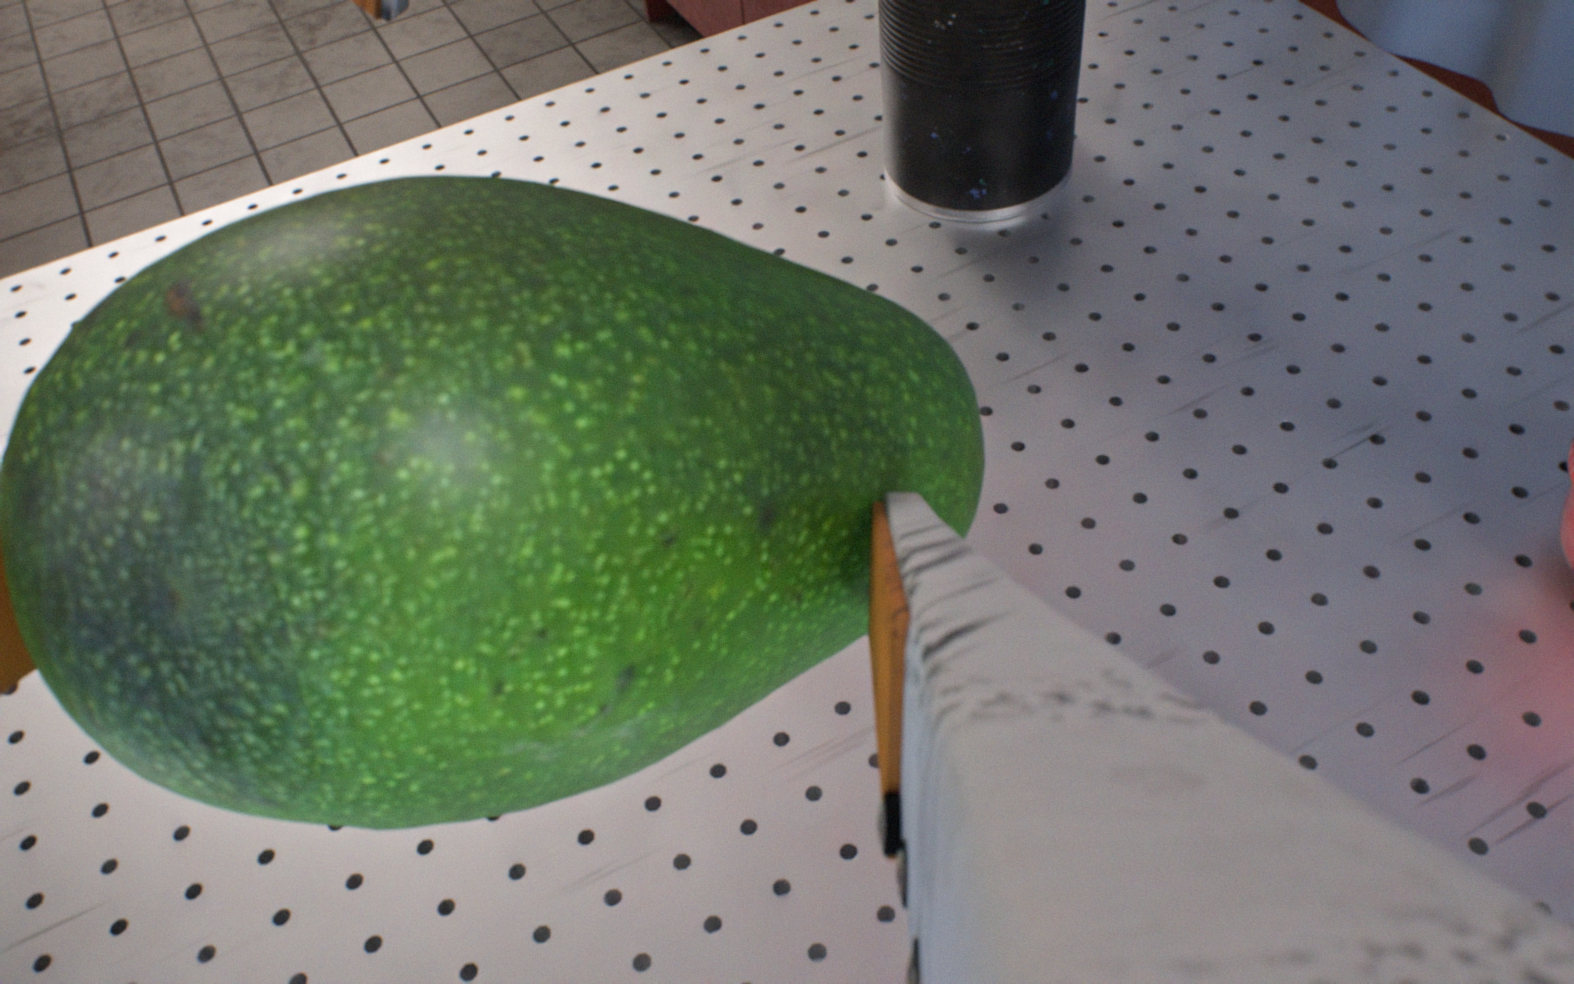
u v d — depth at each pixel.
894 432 0.128
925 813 0.070
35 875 0.451
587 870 0.435
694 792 0.451
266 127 2.355
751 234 0.658
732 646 0.117
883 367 0.129
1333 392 0.551
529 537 0.101
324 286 0.100
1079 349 0.582
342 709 0.101
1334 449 0.530
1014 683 0.071
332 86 2.432
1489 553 0.489
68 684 0.104
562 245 0.110
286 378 0.097
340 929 0.428
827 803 0.444
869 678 0.476
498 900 0.430
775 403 0.116
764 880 0.427
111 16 2.698
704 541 0.110
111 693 0.102
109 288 0.674
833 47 0.772
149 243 0.698
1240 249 0.618
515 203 0.113
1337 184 0.645
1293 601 0.482
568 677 0.106
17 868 0.453
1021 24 0.570
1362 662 0.463
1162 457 0.535
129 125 2.400
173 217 2.188
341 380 0.097
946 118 0.609
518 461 0.100
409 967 0.418
